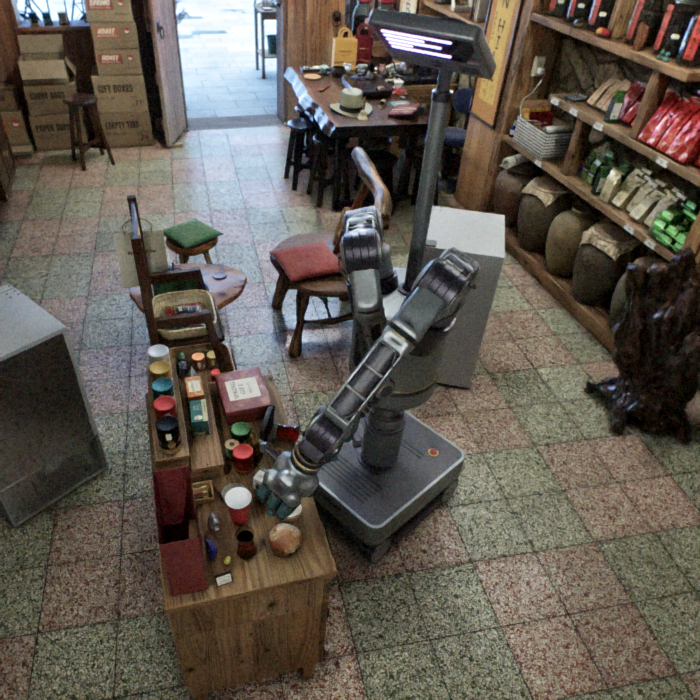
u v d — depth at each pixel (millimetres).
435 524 2755
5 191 4855
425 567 2586
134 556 2579
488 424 3255
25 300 2480
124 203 5113
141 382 3415
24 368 2304
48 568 2523
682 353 2832
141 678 2203
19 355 2261
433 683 2224
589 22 3609
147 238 2338
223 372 2405
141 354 3602
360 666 2262
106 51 5501
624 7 3366
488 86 4616
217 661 1935
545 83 4363
